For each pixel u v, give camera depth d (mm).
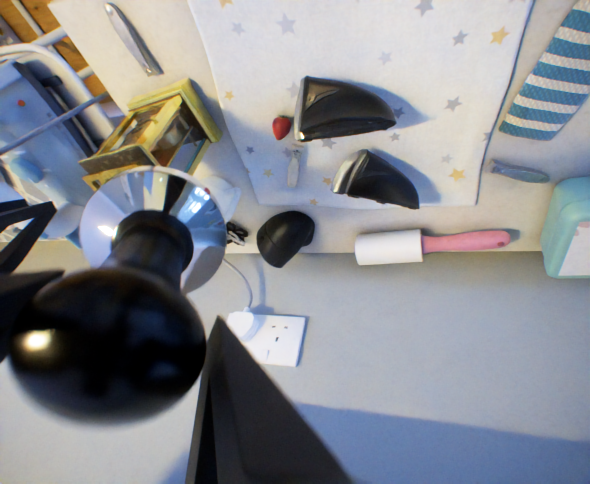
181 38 382
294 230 567
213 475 72
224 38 370
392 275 606
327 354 550
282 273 677
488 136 397
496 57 331
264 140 469
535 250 535
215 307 670
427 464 424
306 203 548
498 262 565
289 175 499
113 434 564
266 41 365
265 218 606
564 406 421
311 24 343
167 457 517
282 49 368
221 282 706
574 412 415
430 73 357
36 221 293
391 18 324
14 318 78
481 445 421
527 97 350
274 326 599
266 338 588
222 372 77
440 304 549
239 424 59
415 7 313
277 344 575
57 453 570
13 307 76
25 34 1348
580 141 383
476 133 397
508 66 334
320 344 564
